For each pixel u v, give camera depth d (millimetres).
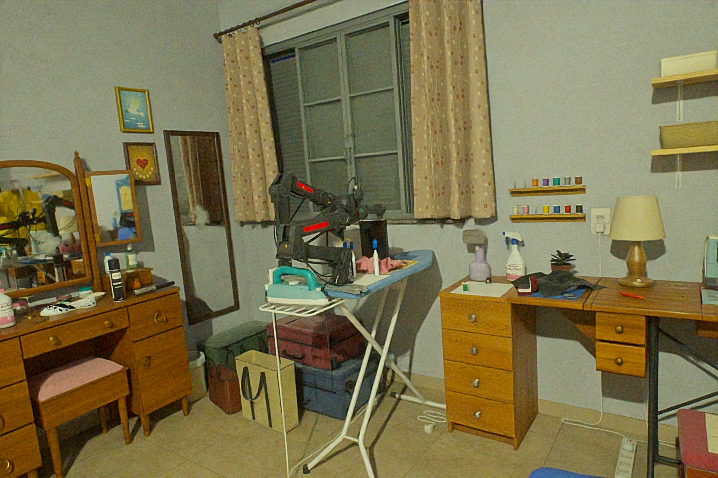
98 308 2229
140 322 2401
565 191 2176
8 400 1936
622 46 1965
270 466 2139
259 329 3261
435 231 2603
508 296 1884
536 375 2371
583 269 2192
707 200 1883
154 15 2912
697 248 1927
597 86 2041
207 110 3245
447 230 2560
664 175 1952
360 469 2065
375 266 1993
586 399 2279
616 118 2019
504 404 2088
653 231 1789
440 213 2434
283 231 1639
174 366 2567
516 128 2265
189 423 2591
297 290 1707
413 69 2420
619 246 2091
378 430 2369
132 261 2715
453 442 2214
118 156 2742
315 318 2770
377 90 2705
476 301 2086
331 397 2494
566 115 2129
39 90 2402
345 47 2788
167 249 3012
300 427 2457
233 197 3445
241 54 3043
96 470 2215
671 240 1975
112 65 2704
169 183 3016
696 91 1848
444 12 2207
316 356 2536
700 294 1778
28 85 2362
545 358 2362
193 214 3152
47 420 2079
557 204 2190
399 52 2637
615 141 2035
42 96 2414
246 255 3548
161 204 2972
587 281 1915
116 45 2721
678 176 1887
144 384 2425
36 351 2017
